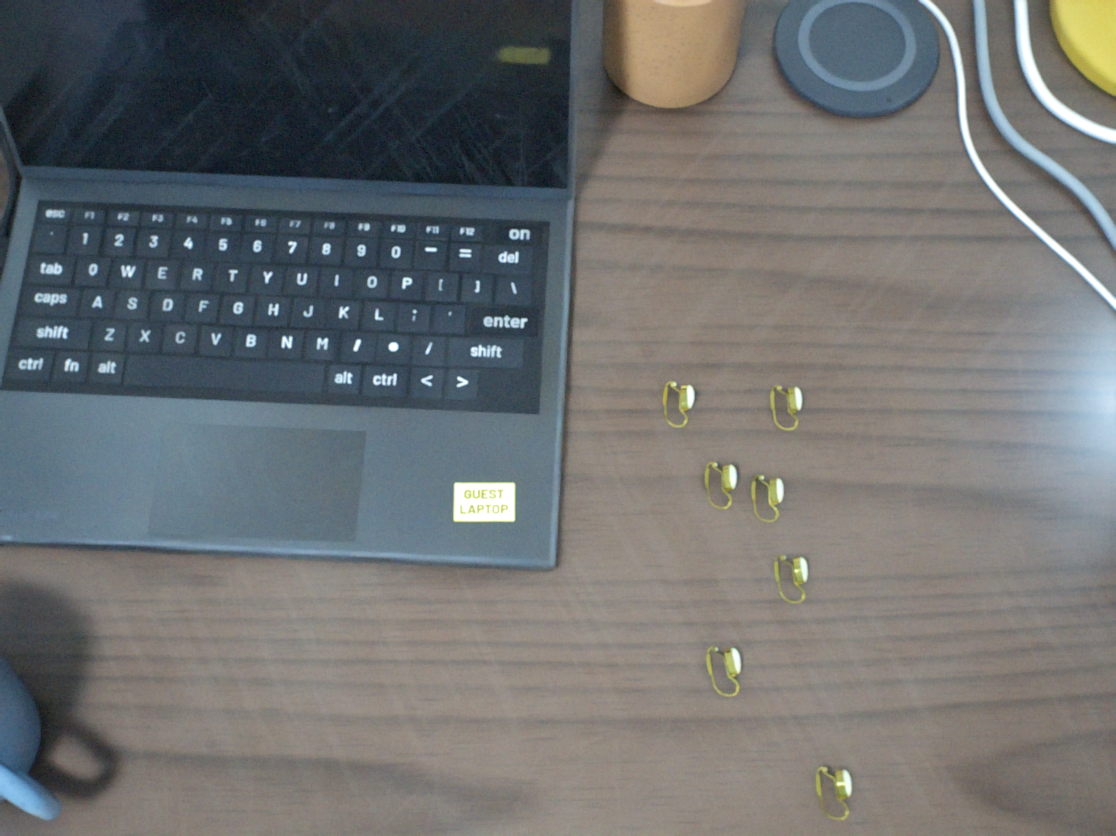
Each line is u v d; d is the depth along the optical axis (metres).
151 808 0.728
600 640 0.759
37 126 0.814
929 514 0.785
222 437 0.787
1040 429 0.803
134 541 0.766
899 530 0.782
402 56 0.765
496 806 0.728
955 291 0.834
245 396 0.796
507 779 0.733
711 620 0.763
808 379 0.814
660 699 0.748
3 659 0.708
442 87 0.780
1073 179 0.851
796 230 0.849
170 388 0.797
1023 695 0.749
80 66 0.780
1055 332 0.825
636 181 0.860
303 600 0.767
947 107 0.880
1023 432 0.803
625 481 0.792
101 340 0.807
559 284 0.821
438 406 0.794
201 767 0.735
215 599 0.767
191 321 0.811
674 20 0.802
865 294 0.834
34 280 0.820
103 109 0.802
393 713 0.745
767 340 0.823
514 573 0.773
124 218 0.835
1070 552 0.778
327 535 0.767
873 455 0.798
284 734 0.741
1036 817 0.727
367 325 0.810
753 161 0.866
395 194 0.842
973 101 0.881
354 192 0.843
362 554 0.764
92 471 0.780
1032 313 0.829
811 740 0.741
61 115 0.807
